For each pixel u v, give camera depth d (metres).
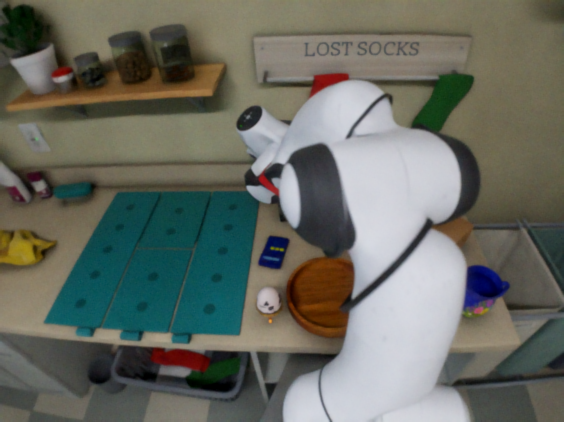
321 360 0.837
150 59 0.958
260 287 0.925
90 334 0.828
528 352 1.230
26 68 0.826
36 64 0.830
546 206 1.273
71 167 1.244
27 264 1.014
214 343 0.813
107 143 1.173
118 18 0.875
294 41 0.894
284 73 0.958
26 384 1.416
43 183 1.224
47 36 0.907
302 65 0.939
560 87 0.933
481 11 0.814
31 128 1.130
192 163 1.213
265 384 1.188
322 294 0.887
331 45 0.895
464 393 1.493
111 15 0.869
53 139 1.167
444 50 0.882
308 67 0.942
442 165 0.322
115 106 1.069
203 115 1.082
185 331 0.834
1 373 1.337
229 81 0.998
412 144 0.328
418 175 0.313
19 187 1.198
